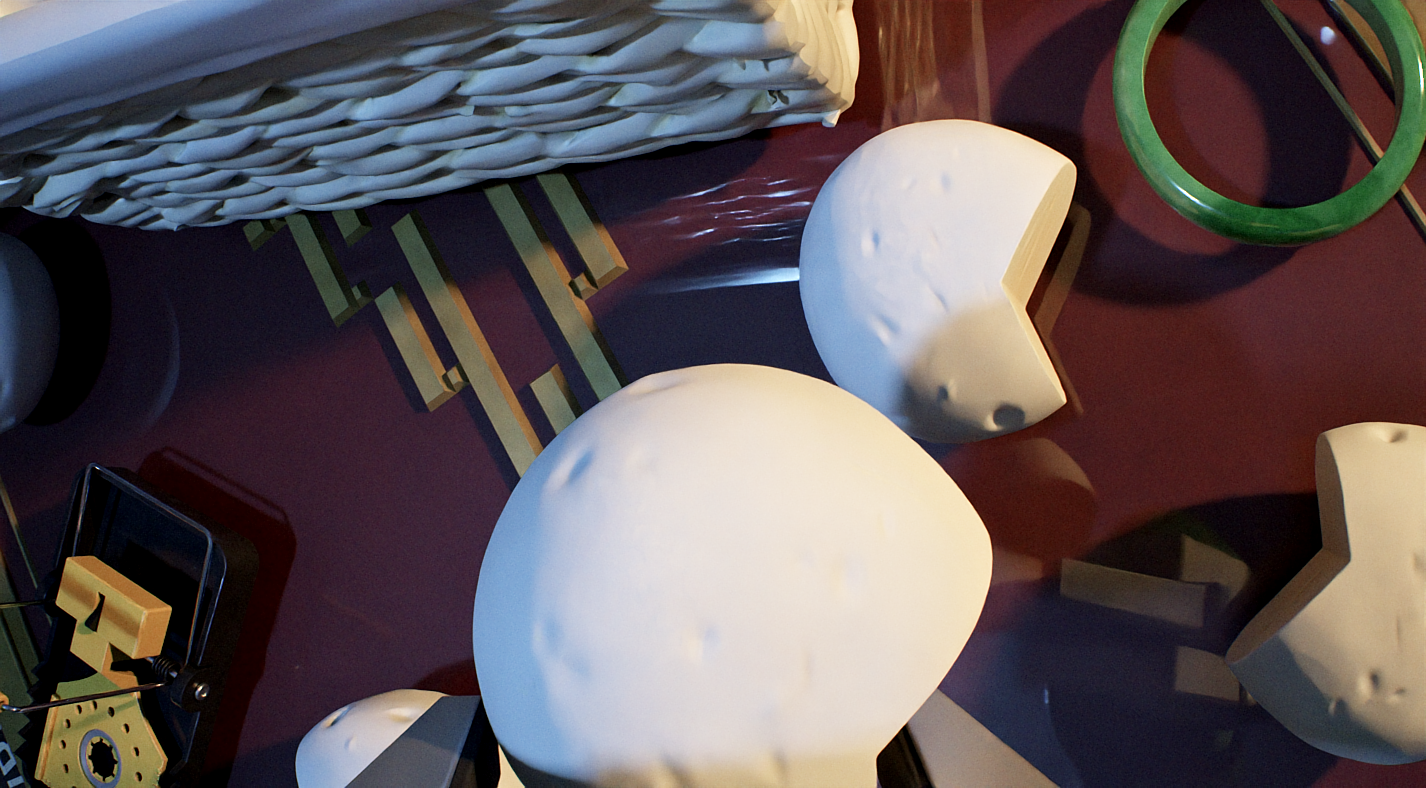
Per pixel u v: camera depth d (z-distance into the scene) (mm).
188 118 253
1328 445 226
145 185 307
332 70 230
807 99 268
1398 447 217
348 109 257
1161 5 256
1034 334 263
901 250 243
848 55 282
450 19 211
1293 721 224
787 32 227
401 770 145
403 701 298
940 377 243
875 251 246
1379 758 218
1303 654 217
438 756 149
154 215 339
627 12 219
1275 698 225
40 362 361
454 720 161
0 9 286
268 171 294
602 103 263
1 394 353
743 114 274
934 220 241
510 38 227
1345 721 215
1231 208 250
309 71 226
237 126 256
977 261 238
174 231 349
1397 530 210
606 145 286
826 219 254
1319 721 219
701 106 270
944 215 241
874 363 249
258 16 183
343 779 285
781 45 231
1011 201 238
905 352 245
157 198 320
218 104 242
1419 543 208
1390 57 246
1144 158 257
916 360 244
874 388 253
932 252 241
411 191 315
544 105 262
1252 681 229
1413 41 237
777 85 258
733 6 207
